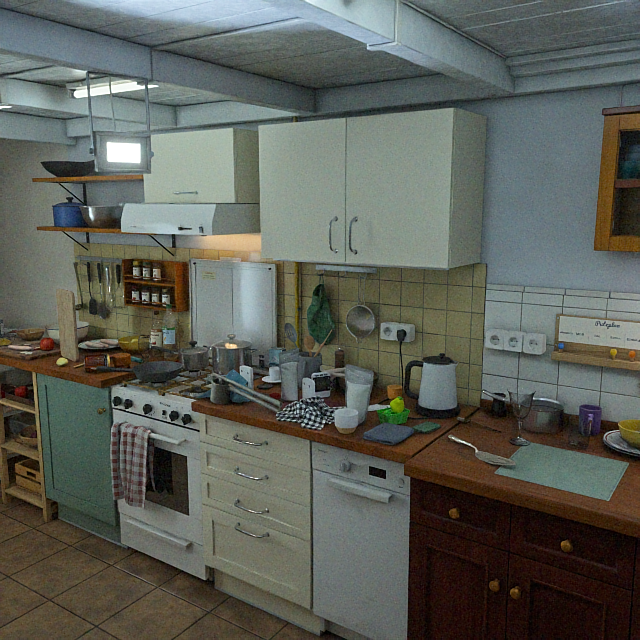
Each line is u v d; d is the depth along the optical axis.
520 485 1.920
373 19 1.499
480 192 2.503
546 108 2.352
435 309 2.710
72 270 4.120
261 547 2.685
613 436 2.263
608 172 1.994
